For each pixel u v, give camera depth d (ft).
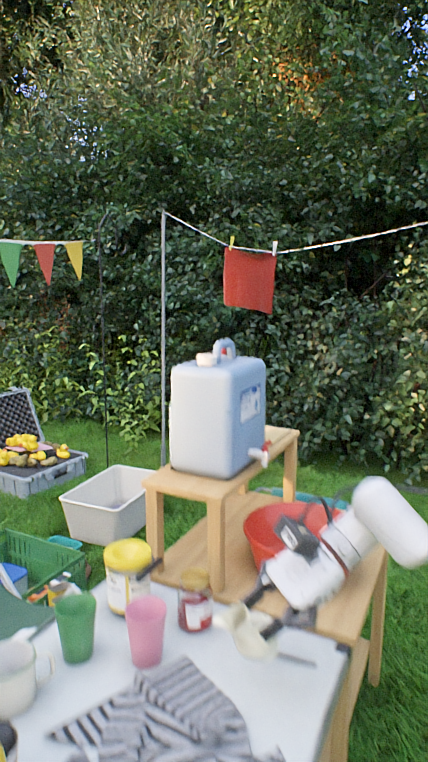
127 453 12.134
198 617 3.245
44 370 15.327
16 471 9.847
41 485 9.788
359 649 5.084
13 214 15.251
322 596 2.670
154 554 4.020
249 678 2.911
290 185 12.584
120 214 13.627
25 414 11.298
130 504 8.031
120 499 9.538
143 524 8.673
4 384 15.257
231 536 4.666
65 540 7.974
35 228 15.634
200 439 3.941
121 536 7.975
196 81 15.156
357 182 10.891
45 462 10.049
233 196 13.121
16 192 16.878
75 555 6.550
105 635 3.261
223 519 3.744
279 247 11.706
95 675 2.930
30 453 10.639
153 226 16.067
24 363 16.283
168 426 14.104
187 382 3.911
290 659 3.059
